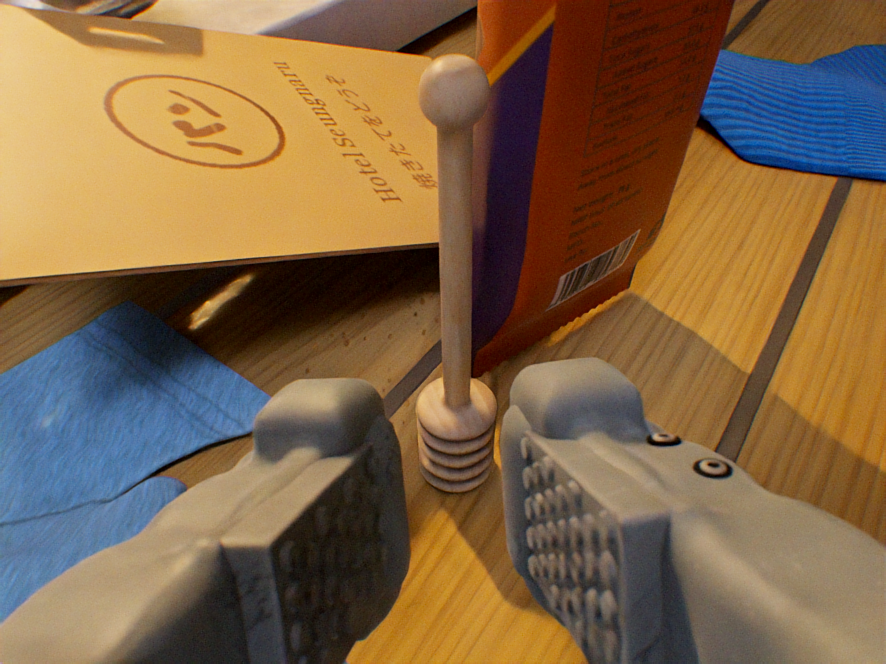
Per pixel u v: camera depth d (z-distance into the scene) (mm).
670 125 167
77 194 166
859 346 220
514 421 93
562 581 82
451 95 110
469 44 403
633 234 191
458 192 125
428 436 170
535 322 209
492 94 142
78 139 182
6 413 198
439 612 159
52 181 166
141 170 183
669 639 64
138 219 168
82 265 150
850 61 373
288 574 67
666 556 63
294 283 245
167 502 164
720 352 219
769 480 184
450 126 114
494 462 189
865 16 436
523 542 94
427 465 178
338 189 212
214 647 61
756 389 206
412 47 400
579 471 75
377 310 234
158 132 198
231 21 294
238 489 81
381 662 151
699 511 63
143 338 220
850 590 51
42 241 151
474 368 205
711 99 310
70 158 175
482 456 174
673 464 78
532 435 89
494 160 151
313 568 72
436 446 169
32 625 56
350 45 334
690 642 61
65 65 206
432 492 182
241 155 206
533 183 151
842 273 247
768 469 187
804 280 243
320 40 315
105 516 162
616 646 66
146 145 192
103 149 183
